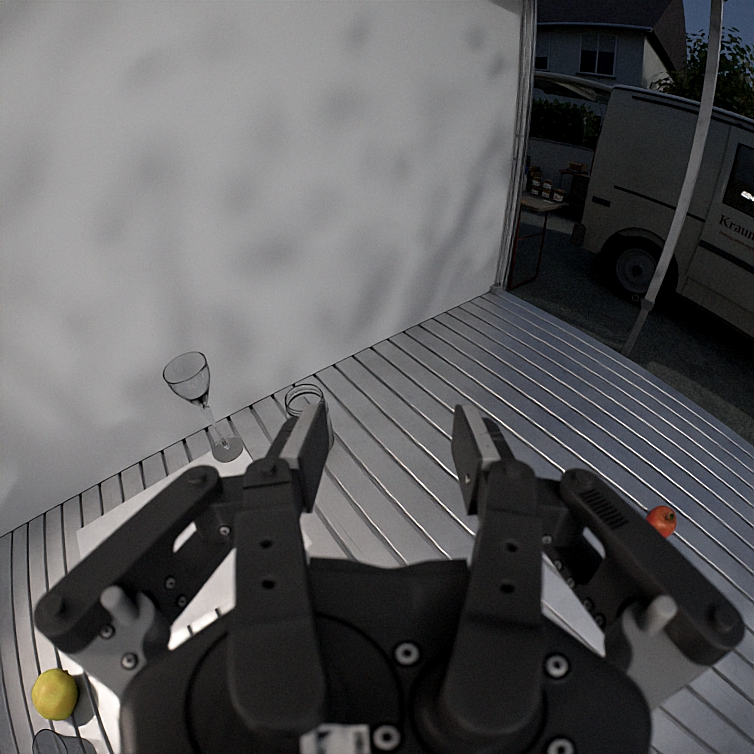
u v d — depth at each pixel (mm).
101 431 523
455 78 565
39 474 457
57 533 462
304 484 94
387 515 537
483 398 732
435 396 744
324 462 121
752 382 1651
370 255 723
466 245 903
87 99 254
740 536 393
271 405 736
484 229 913
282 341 704
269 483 78
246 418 708
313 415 113
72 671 278
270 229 552
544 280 2742
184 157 393
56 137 256
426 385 770
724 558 374
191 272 503
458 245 883
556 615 389
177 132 364
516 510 67
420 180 684
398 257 776
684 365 1830
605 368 794
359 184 605
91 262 384
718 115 1158
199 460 622
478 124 678
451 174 725
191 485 75
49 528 466
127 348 491
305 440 98
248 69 363
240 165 454
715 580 351
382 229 702
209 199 456
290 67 395
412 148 622
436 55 507
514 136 769
